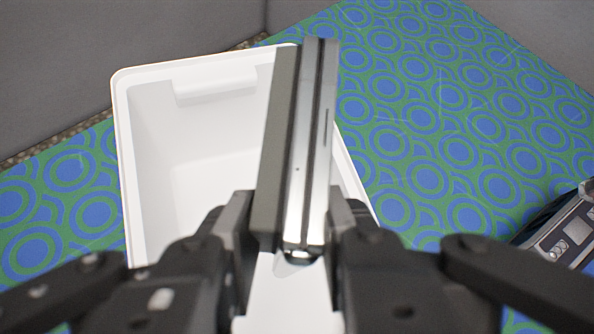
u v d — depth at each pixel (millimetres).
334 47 107
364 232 69
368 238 68
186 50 1436
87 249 454
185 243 69
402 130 597
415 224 517
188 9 1292
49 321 54
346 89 627
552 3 717
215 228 82
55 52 1078
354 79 641
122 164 307
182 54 1438
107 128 541
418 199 537
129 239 274
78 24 1062
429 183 553
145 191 326
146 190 331
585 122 648
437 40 714
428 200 538
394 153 573
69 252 450
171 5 1231
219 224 84
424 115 617
